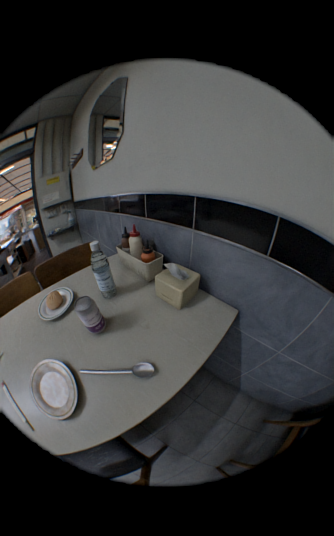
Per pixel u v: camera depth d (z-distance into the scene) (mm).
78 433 89
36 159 736
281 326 312
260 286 337
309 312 223
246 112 110
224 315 411
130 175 522
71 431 85
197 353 312
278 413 325
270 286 311
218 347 603
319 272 180
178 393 686
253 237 300
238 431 335
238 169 241
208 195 333
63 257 703
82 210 1302
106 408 176
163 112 238
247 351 464
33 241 3814
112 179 635
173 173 379
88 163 772
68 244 1818
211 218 366
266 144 147
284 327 304
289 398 292
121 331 368
